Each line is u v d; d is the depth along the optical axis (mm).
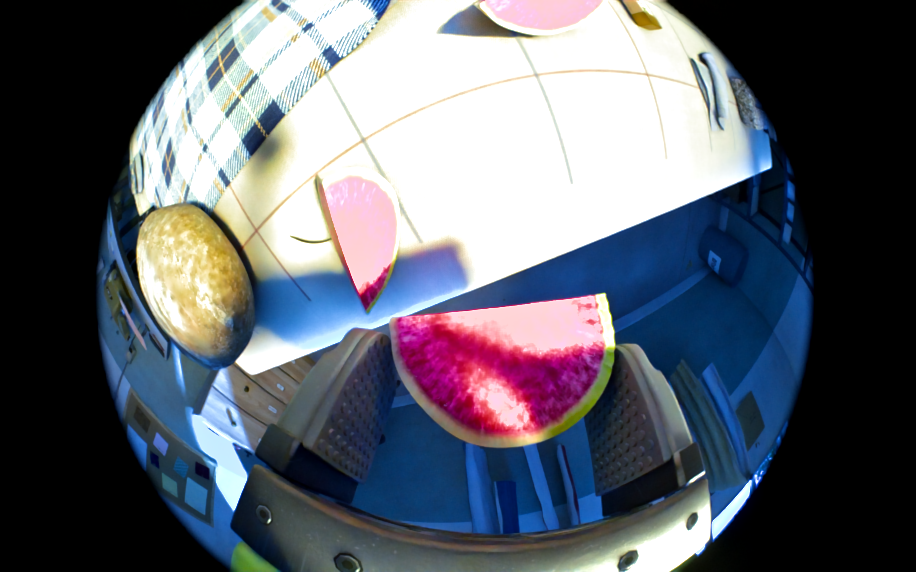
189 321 60
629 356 55
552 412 60
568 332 66
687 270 1307
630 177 112
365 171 78
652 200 121
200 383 725
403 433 1619
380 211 100
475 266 149
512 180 116
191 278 60
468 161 109
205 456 463
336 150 96
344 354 59
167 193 62
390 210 109
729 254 784
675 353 1074
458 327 75
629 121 87
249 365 208
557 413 59
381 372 73
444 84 81
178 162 53
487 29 59
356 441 53
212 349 79
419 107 88
